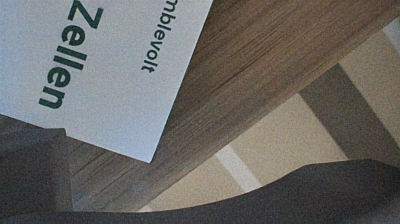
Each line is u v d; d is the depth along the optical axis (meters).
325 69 0.349
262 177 1.220
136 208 0.363
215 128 0.354
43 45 0.325
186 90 0.349
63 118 0.333
